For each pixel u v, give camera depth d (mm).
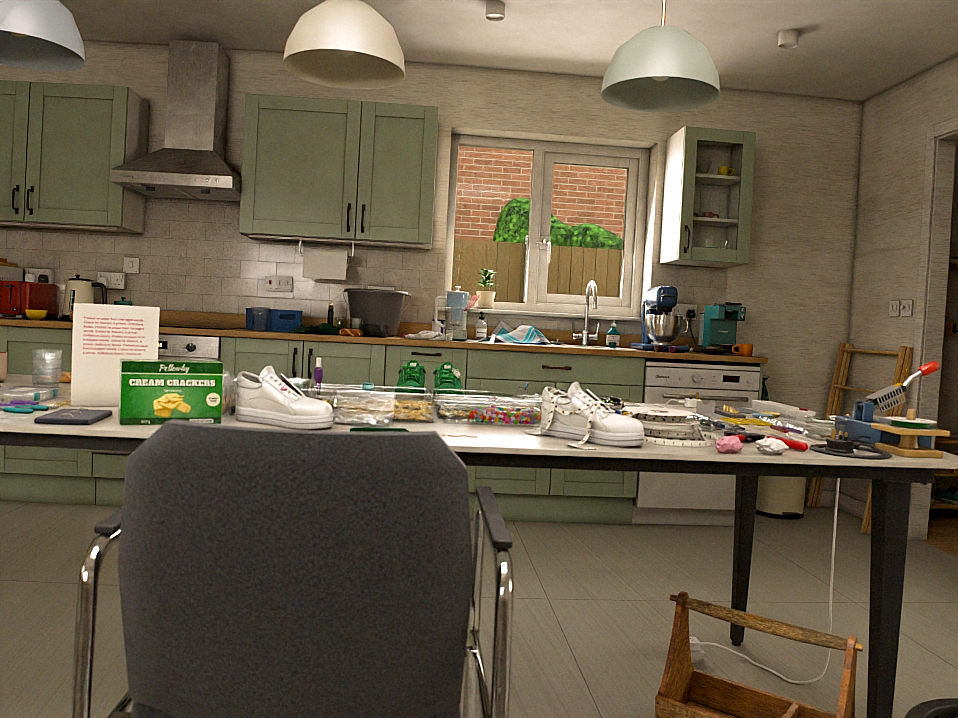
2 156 3745
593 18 3468
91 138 3776
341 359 3669
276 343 3634
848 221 4433
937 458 1538
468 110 4230
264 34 3869
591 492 3789
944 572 3255
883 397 1719
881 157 4199
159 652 953
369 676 964
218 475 901
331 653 948
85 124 3770
